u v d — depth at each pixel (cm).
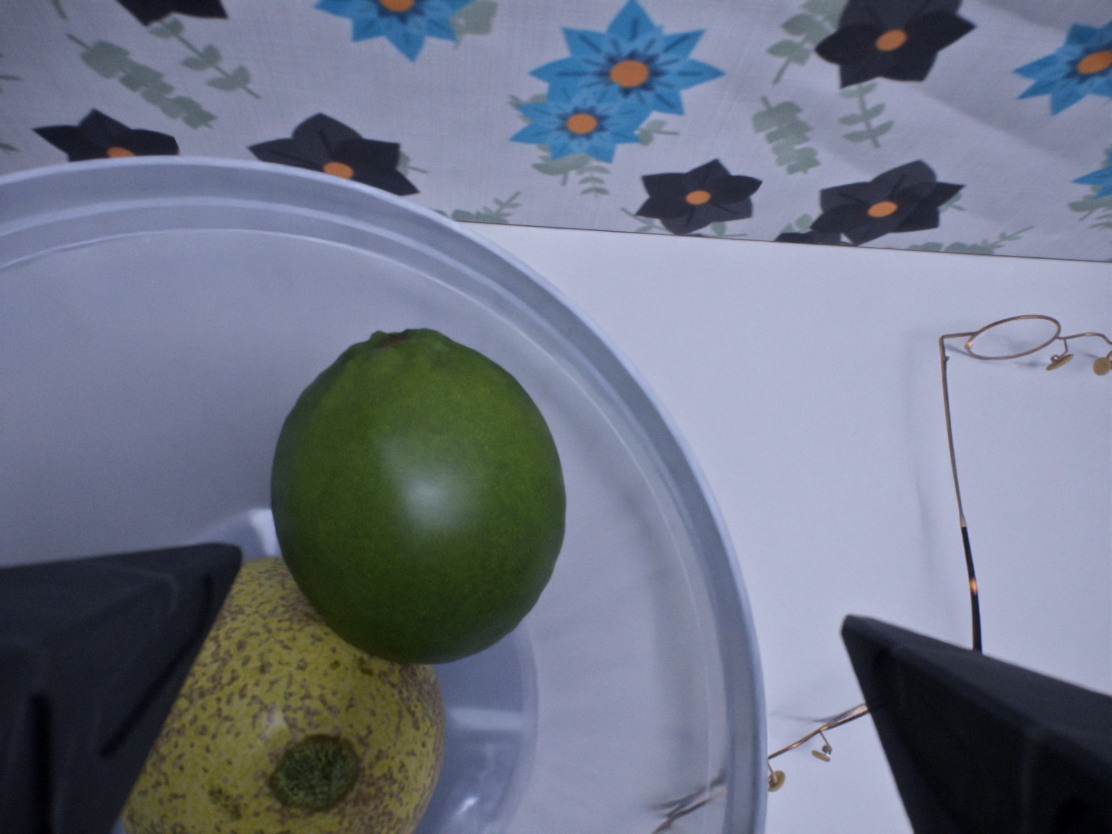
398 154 33.9
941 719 8.5
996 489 37.6
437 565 15.6
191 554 9.6
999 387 39.2
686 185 35.9
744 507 35.9
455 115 31.7
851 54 28.8
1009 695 7.8
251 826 16.0
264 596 18.6
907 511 36.7
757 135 32.8
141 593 7.7
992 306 40.6
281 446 16.9
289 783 16.1
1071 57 29.1
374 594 15.8
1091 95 30.9
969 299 40.6
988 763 7.5
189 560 9.2
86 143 33.3
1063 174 35.4
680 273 39.0
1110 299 41.6
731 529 35.5
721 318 38.6
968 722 7.9
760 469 36.5
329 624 17.1
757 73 29.6
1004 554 36.7
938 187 36.2
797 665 34.0
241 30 27.7
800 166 34.7
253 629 17.5
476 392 16.5
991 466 37.9
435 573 15.7
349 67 29.3
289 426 16.8
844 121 32.1
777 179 35.6
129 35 28.0
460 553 15.8
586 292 38.1
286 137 32.9
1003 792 7.3
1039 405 39.2
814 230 39.4
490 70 29.5
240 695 16.5
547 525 17.3
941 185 36.0
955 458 37.8
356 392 16.2
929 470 37.5
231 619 17.8
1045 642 35.6
